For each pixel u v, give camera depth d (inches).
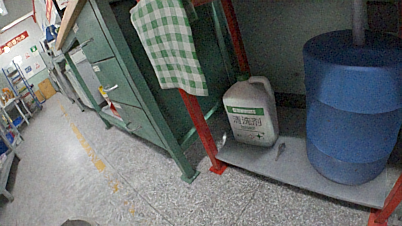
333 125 15.00
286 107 33.32
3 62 190.99
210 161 33.88
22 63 216.64
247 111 25.06
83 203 33.65
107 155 47.16
